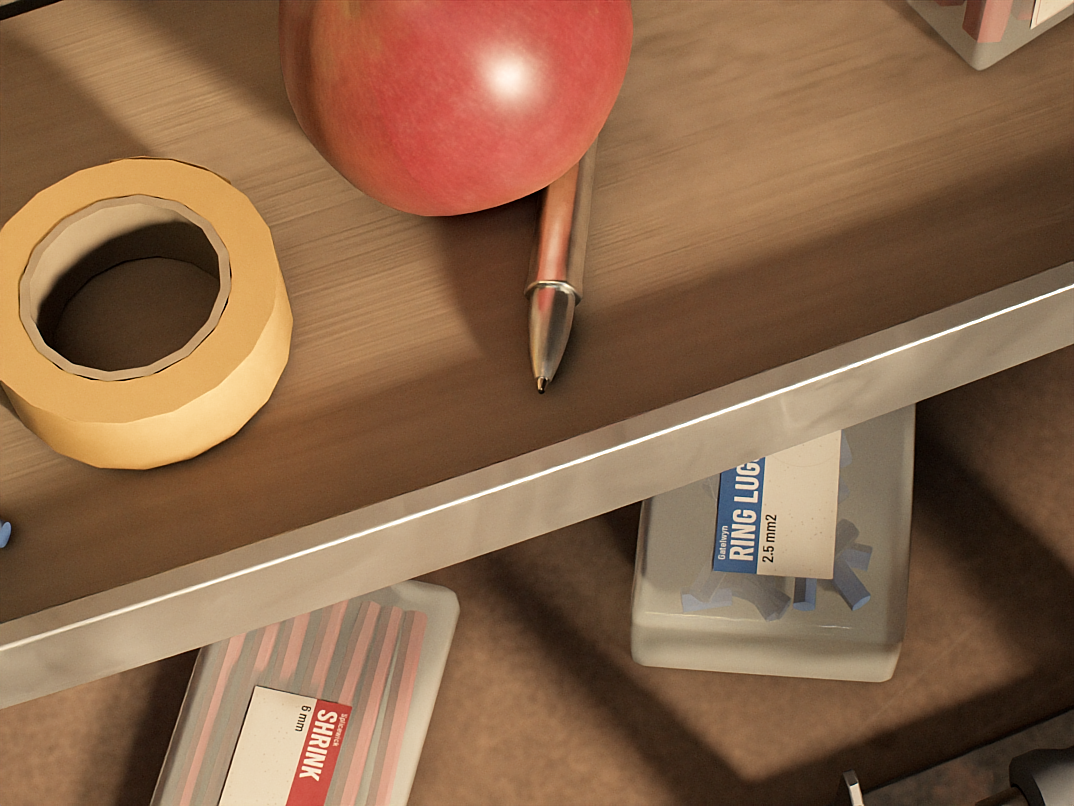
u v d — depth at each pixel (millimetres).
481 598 566
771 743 534
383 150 398
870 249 420
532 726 545
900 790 514
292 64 407
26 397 401
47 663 394
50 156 456
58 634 386
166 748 554
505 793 536
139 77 465
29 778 553
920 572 554
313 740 537
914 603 549
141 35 471
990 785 511
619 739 540
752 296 417
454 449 407
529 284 415
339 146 405
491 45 385
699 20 455
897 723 532
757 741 535
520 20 387
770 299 417
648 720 542
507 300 424
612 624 558
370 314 426
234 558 389
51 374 403
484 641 560
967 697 533
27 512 411
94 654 397
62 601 400
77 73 468
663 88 447
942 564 554
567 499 403
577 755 539
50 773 553
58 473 415
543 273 414
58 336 432
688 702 543
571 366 414
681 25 455
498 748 543
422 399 414
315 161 447
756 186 431
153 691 563
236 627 405
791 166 433
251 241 414
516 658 556
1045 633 539
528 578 568
